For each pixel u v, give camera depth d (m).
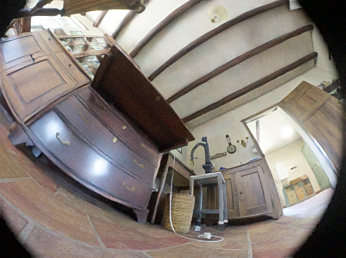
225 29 1.168
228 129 2.080
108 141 0.611
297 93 0.777
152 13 1.296
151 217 0.569
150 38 1.648
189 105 2.702
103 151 0.555
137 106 0.739
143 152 0.819
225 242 0.194
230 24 1.016
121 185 0.546
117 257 0.072
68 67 0.556
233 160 1.499
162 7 1.169
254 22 0.805
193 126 3.159
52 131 0.335
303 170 1.160
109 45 1.349
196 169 1.965
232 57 1.555
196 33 1.456
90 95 0.606
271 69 1.285
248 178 0.855
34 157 0.312
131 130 0.811
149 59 2.094
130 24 1.520
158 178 1.368
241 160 1.376
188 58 1.887
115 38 1.767
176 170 1.034
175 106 2.839
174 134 0.844
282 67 1.085
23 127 0.188
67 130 0.411
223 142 1.952
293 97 0.869
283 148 2.423
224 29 1.152
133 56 2.019
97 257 0.051
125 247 0.121
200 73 2.048
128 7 0.130
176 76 2.252
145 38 1.638
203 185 1.182
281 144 2.445
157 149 0.973
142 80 0.588
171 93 2.598
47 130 0.311
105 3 0.119
